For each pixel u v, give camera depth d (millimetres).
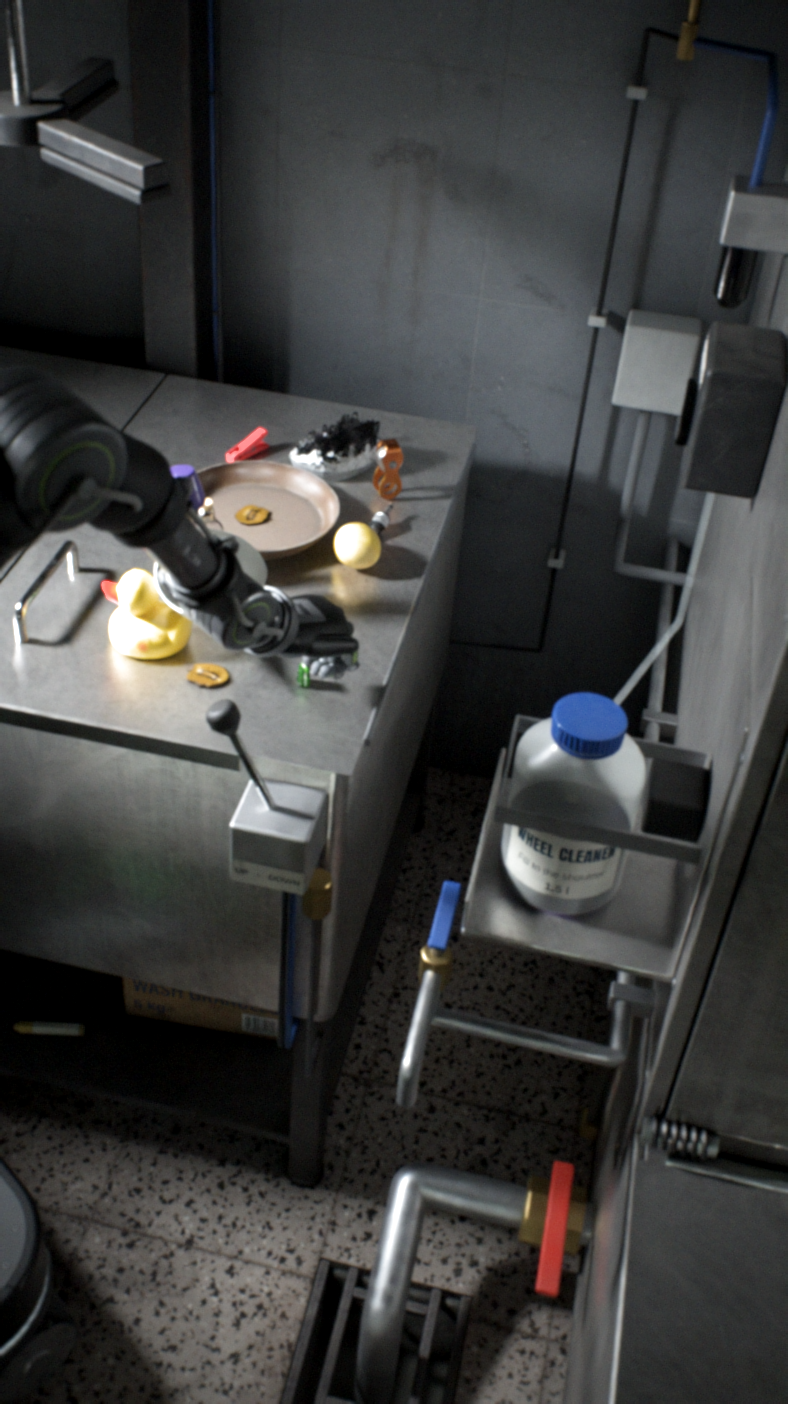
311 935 1413
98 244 2008
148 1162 1829
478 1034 1350
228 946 1539
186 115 1761
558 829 1212
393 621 1536
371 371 2028
